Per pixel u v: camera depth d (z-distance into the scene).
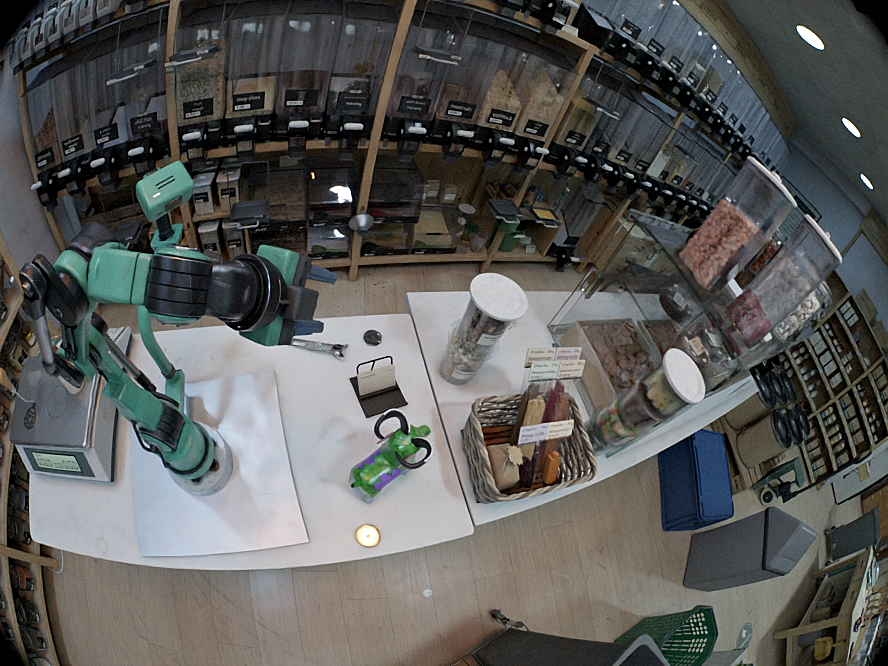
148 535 0.414
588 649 0.600
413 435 0.550
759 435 1.790
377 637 1.007
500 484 0.637
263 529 0.523
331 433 0.691
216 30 0.829
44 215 0.802
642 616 1.244
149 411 0.343
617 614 1.244
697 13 1.017
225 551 0.468
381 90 1.142
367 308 1.969
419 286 2.181
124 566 0.759
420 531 0.622
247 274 0.200
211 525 0.487
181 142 0.926
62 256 0.114
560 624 1.185
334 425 0.704
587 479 0.638
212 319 1.624
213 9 0.720
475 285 0.648
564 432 0.718
